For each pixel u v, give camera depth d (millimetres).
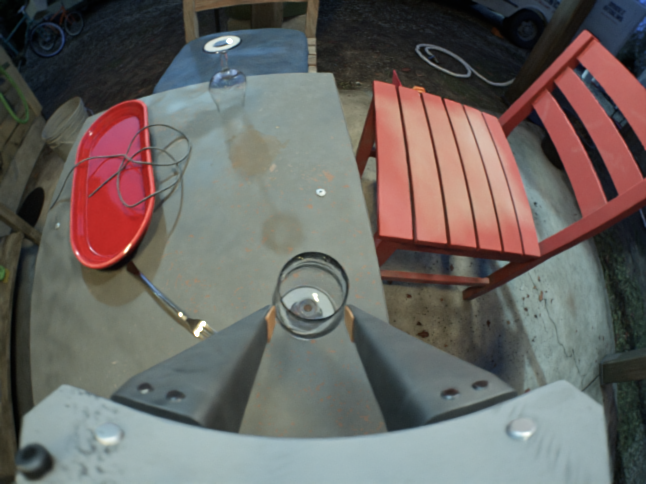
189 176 298
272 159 319
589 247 1110
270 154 321
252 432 201
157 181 290
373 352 95
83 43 1644
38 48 1914
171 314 235
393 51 1537
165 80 501
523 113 579
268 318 138
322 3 1893
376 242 509
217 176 301
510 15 2045
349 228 294
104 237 247
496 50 2107
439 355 78
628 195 257
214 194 292
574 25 675
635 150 1583
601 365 791
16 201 746
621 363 650
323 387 228
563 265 1019
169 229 269
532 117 1533
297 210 295
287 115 352
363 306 263
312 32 699
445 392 53
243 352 87
